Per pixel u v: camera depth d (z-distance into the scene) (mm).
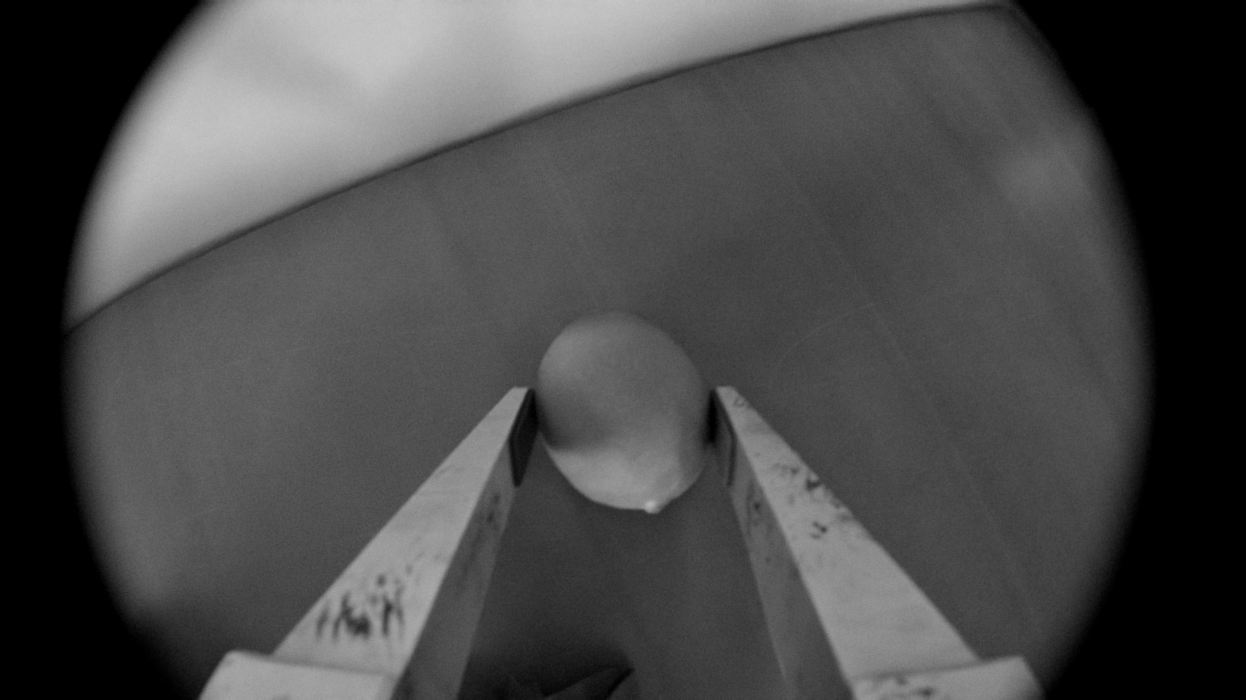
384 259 207
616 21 208
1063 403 221
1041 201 253
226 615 165
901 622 71
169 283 195
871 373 214
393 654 68
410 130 212
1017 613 192
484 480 112
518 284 209
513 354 201
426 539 93
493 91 214
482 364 199
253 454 182
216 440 181
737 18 238
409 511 101
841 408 209
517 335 204
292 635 70
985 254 238
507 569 180
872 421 208
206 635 162
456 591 90
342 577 83
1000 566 197
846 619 73
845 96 256
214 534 172
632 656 176
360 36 159
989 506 204
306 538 176
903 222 237
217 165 174
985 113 267
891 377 215
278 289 199
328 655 67
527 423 152
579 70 227
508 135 228
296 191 210
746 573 188
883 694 57
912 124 256
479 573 106
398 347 198
